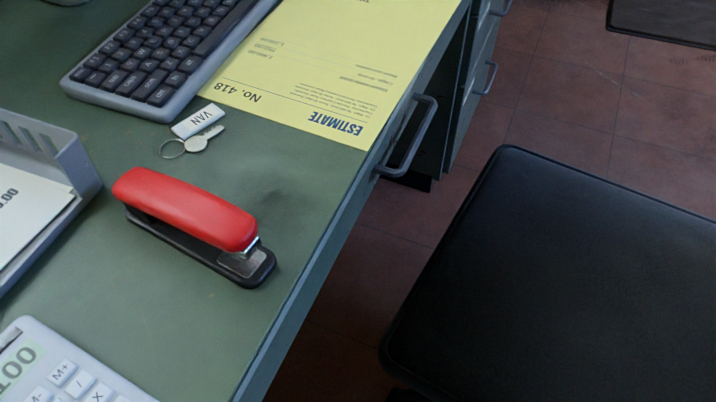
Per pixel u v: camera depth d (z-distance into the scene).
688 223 0.771
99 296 0.399
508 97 1.638
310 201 0.453
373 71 0.563
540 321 0.667
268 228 0.436
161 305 0.393
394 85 0.548
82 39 0.610
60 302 0.396
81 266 0.416
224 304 0.393
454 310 0.680
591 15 1.915
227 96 0.541
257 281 0.396
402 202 1.382
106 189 0.465
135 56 0.551
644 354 0.639
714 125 1.546
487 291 0.695
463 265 0.720
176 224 0.378
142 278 0.408
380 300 1.204
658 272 0.713
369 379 1.090
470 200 0.815
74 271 0.413
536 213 0.788
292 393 1.074
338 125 0.511
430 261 0.748
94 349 0.372
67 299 0.397
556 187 0.818
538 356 0.636
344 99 0.535
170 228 0.428
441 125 1.193
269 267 0.404
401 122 0.621
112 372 0.347
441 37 0.630
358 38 0.601
